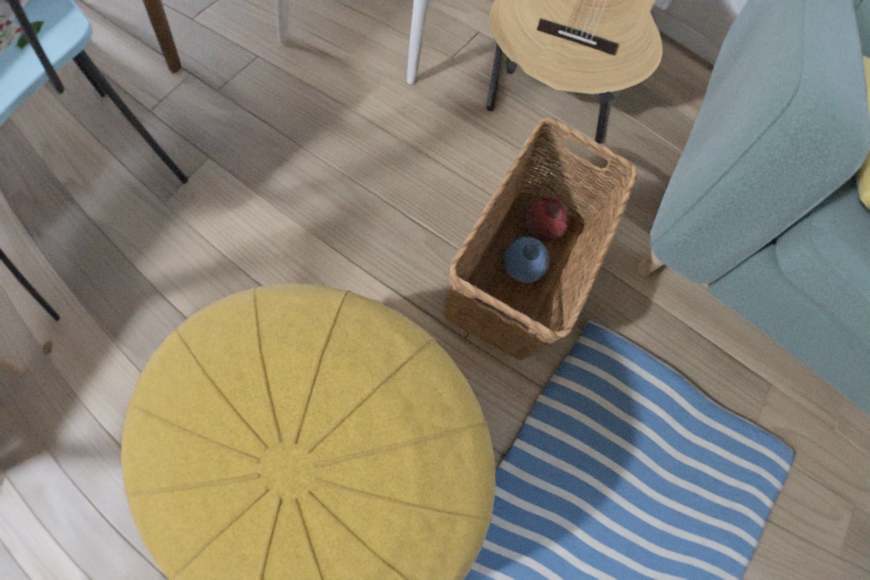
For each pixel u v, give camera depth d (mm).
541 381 884
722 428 873
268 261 906
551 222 941
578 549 751
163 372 485
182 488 420
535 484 792
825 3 587
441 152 1063
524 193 1043
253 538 414
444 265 954
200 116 1023
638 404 879
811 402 931
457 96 1137
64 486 644
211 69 1085
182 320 831
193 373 481
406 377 523
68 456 672
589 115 1173
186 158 973
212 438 451
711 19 1256
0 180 871
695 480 826
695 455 847
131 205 908
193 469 433
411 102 1111
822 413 922
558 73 1045
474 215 1009
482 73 1181
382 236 962
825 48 511
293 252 921
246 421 465
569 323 706
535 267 899
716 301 1006
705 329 974
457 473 490
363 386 502
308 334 522
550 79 1062
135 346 792
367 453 470
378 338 541
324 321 538
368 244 951
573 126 1149
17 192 868
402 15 1239
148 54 1086
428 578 438
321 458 462
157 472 428
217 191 951
